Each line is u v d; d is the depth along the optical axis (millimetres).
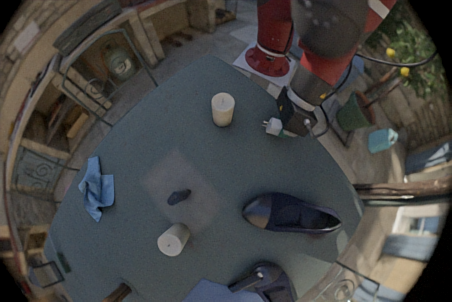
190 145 343
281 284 198
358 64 783
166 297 220
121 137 356
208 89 388
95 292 182
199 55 1419
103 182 318
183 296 225
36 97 380
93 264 233
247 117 360
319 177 310
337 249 239
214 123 358
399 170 894
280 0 169
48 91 693
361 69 762
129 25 791
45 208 712
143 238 279
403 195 181
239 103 373
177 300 218
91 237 266
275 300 188
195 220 294
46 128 757
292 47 1307
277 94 1237
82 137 1151
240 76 401
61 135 1035
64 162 1029
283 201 265
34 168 590
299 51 1274
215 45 1468
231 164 328
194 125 358
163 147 344
